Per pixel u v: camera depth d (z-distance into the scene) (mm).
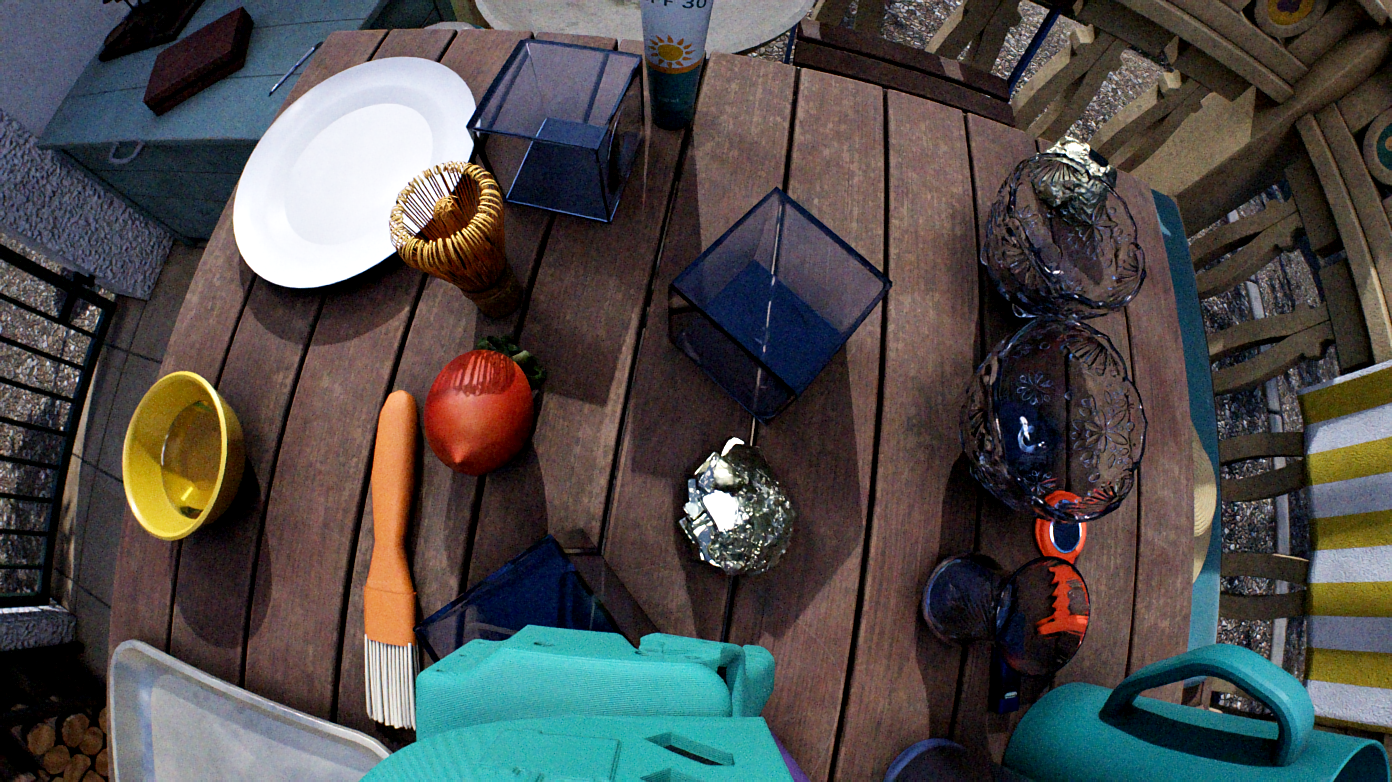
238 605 222
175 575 220
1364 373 521
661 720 80
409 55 351
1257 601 686
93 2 528
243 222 275
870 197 350
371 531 251
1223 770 121
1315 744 99
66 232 640
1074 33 814
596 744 66
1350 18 462
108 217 754
